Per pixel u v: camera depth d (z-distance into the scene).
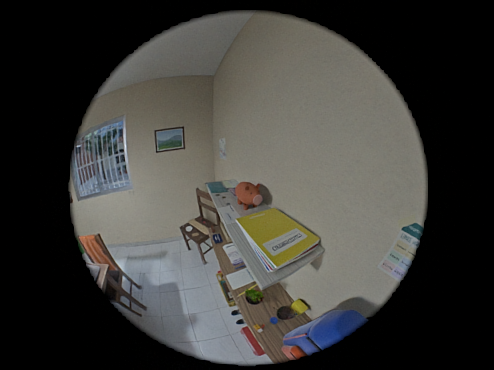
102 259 0.531
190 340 0.465
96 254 0.490
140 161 1.254
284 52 0.275
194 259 1.508
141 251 1.415
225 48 0.694
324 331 0.115
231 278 0.603
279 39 0.256
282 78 0.339
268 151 0.522
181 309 0.786
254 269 0.274
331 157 0.272
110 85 0.520
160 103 1.123
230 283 0.570
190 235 1.372
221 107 1.067
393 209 0.137
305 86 0.274
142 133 1.153
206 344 0.463
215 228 1.053
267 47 0.330
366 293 0.154
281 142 0.437
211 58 0.842
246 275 0.626
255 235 0.354
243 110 0.664
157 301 0.778
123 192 1.230
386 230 0.149
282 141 0.431
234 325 0.712
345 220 0.253
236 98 0.724
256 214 0.462
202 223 1.618
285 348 0.174
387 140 0.132
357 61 0.106
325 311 0.271
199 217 1.749
